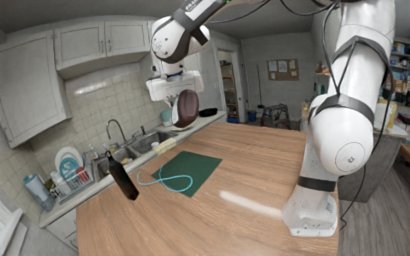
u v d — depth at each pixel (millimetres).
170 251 272
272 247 239
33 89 279
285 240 245
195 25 183
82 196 479
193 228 355
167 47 214
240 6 1246
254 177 542
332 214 201
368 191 571
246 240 285
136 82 1276
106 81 990
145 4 852
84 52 548
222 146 856
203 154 803
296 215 257
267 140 818
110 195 509
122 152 1086
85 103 848
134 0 712
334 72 135
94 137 966
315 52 1843
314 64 2205
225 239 303
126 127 1262
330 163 124
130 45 851
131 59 1060
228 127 1144
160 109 1602
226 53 3589
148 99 1443
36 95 308
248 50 3143
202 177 604
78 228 270
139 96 1341
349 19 71
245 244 273
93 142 959
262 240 271
